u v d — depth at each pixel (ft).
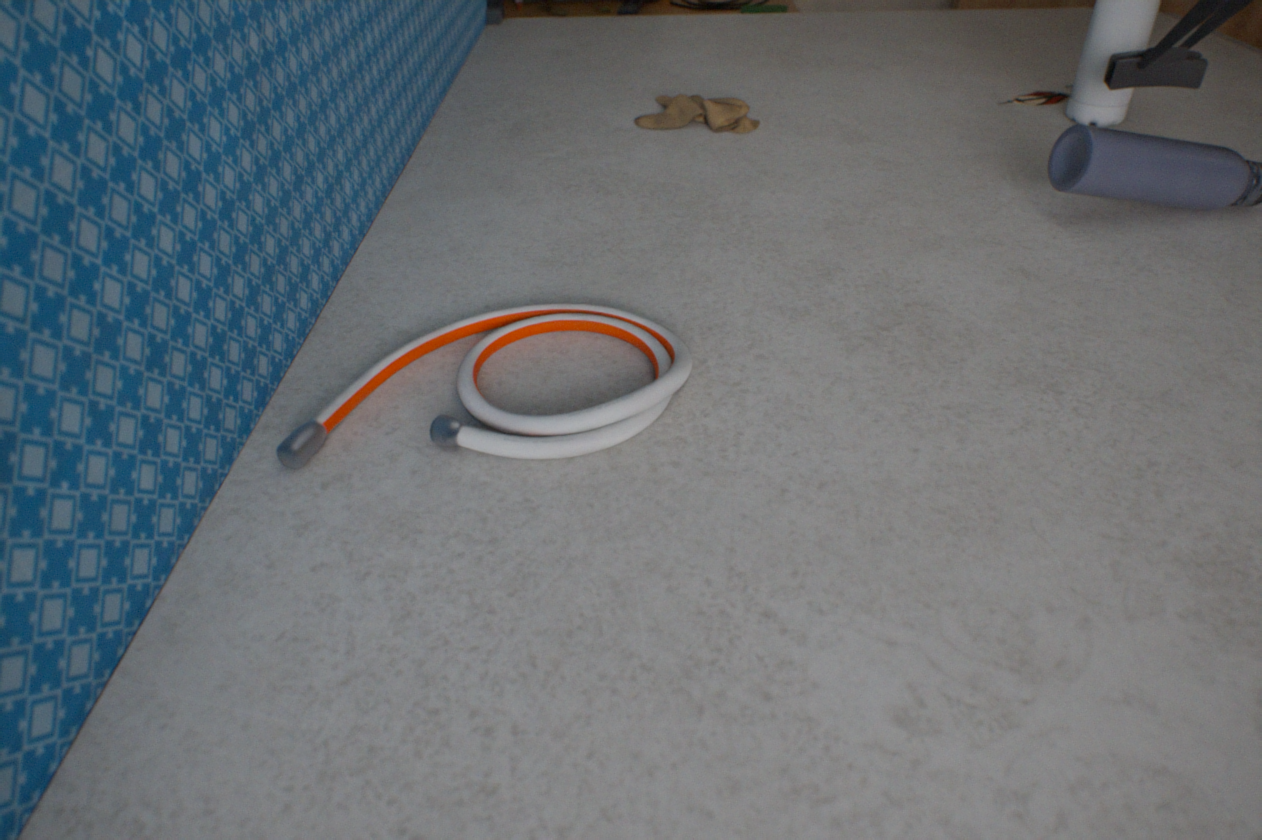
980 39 4.964
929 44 4.889
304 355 2.298
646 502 1.806
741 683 1.440
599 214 3.023
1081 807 1.258
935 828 1.236
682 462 1.911
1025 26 5.206
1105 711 1.386
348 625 1.553
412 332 2.386
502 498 1.823
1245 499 1.785
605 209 3.058
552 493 1.834
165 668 1.482
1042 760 1.319
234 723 1.393
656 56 4.766
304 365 2.258
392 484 1.866
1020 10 5.566
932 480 1.849
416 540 1.725
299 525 1.766
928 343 2.298
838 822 1.245
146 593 1.584
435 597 1.603
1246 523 1.728
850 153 3.479
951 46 4.845
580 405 2.093
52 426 1.336
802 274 2.631
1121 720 1.372
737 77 4.402
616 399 1.946
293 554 1.699
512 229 2.932
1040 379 2.153
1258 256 2.682
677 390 2.138
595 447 1.917
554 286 2.593
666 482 1.857
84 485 1.411
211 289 1.847
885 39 4.999
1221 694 1.408
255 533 1.749
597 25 5.405
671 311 2.459
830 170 3.330
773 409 2.067
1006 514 1.760
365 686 1.446
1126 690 1.417
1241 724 1.363
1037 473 1.862
